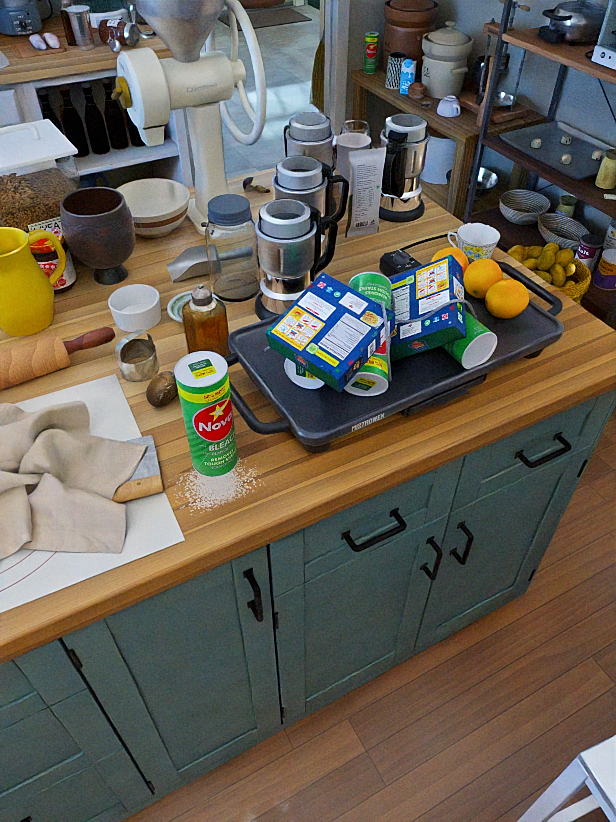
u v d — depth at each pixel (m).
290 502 0.874
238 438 0.958
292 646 1.165
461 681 1.593
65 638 0.810
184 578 0.827
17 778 0.992
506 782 1.434
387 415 0.921
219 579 0.898
